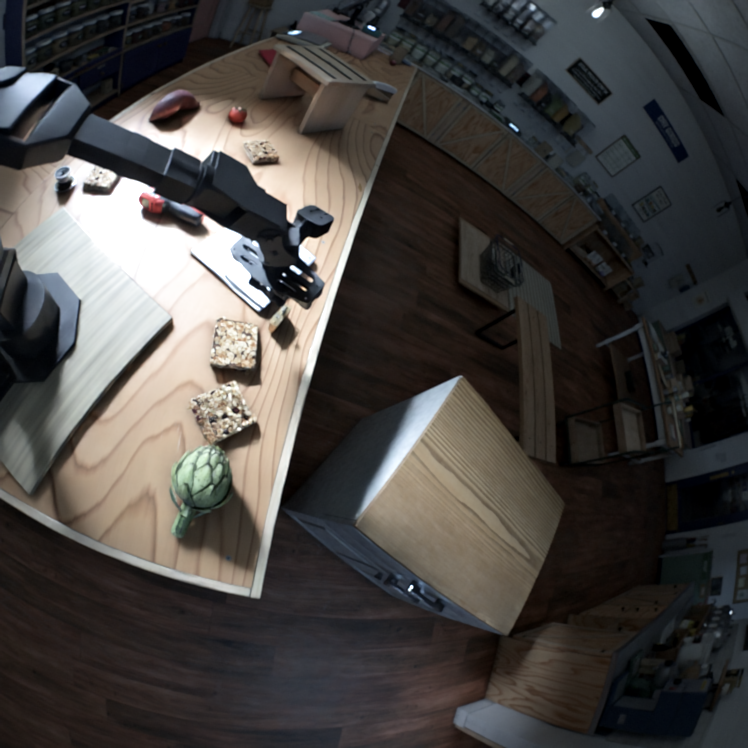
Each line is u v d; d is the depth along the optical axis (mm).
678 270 4330
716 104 1243
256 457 513
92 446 379
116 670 670
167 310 513
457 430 1011
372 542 769
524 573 949
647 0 791
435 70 2744
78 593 757
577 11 1618
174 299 526
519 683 1283
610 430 3231
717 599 2146
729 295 3617
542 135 3277
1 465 270
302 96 946
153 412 451
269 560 1265
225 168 272
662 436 2502
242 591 417
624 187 3483
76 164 466
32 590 620
